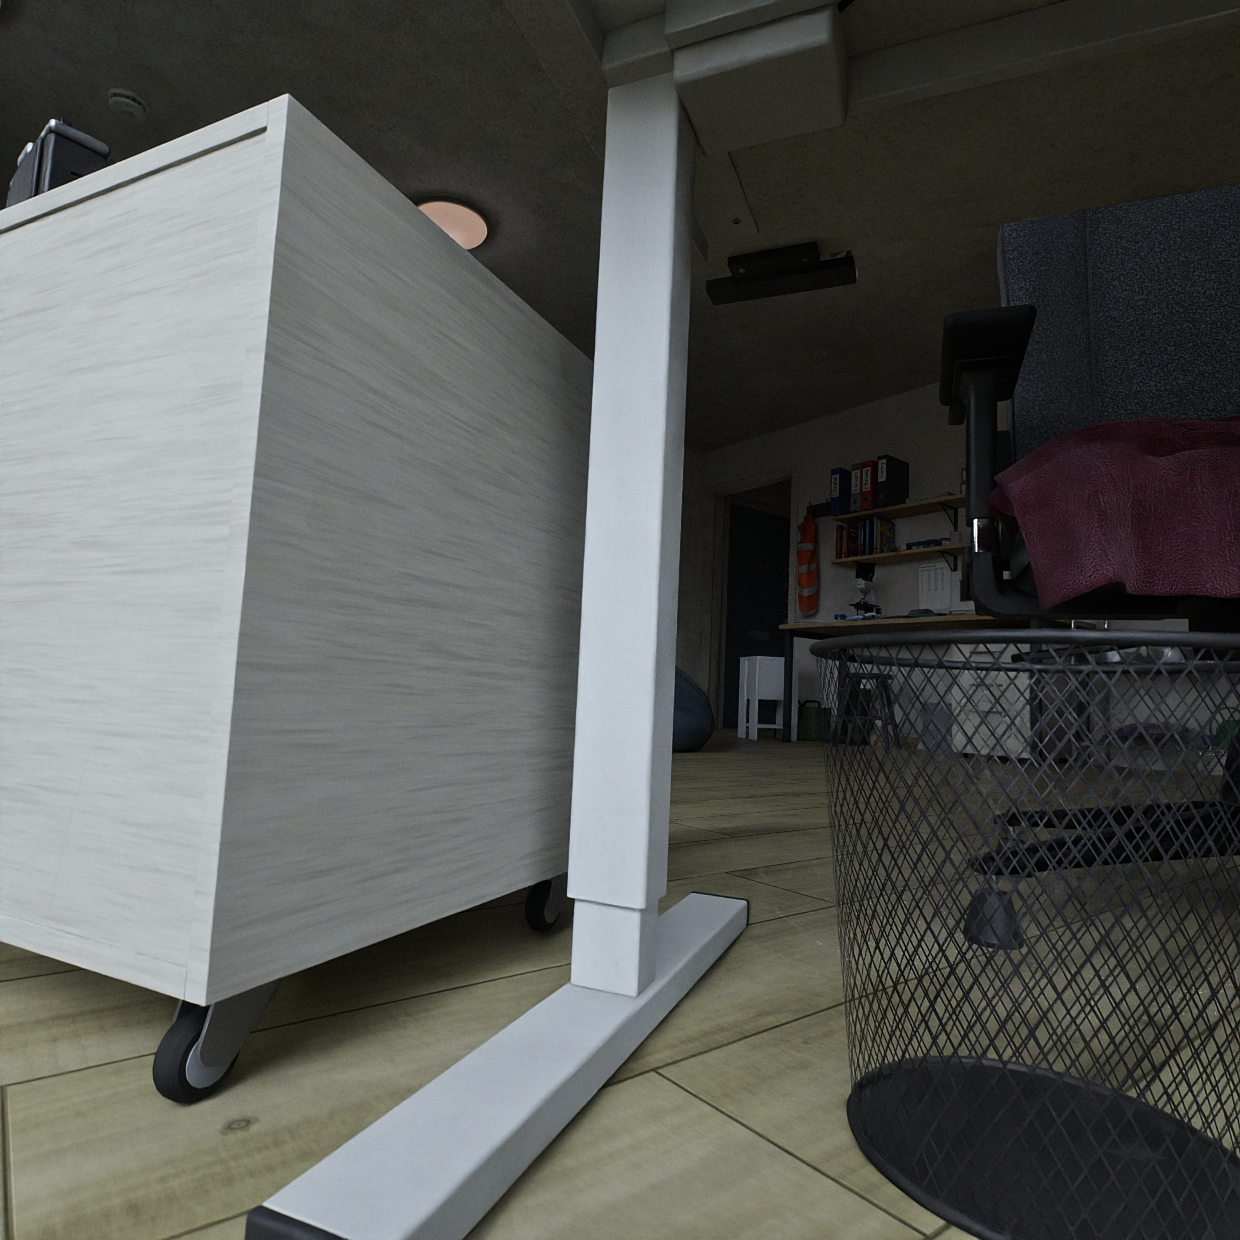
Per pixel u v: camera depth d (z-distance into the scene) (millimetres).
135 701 458
